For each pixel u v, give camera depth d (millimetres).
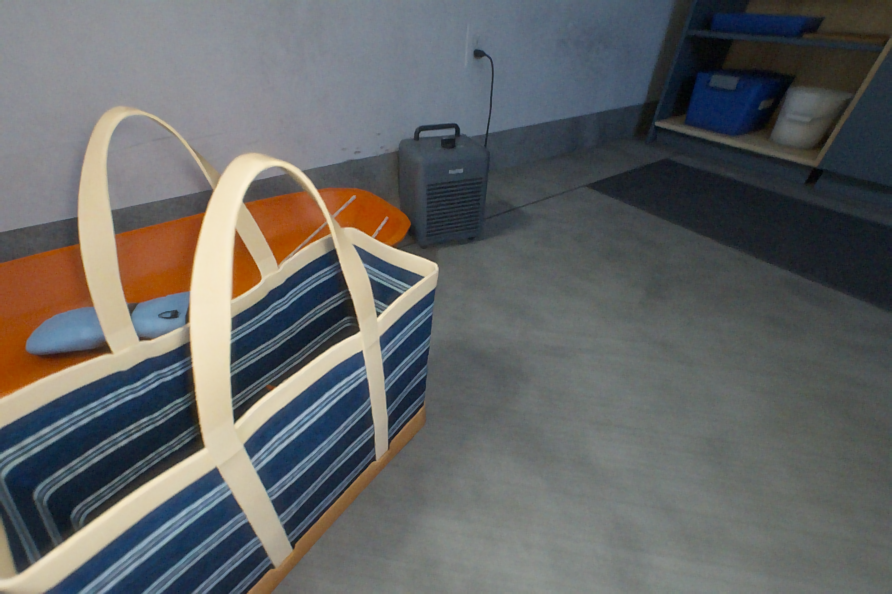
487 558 535
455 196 1071
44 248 919
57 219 908
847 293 1035
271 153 1108
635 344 869
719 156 1841
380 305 651
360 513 577
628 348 858
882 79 1334
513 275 1065
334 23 1036
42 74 785
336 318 683
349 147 1235
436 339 867
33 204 872
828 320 950
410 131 1332
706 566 533
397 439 630
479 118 1474
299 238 1151
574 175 1649
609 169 1719
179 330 448
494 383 775
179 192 1024
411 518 574
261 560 452
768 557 543
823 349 870
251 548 426
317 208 1157
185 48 888
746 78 1728
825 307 990
